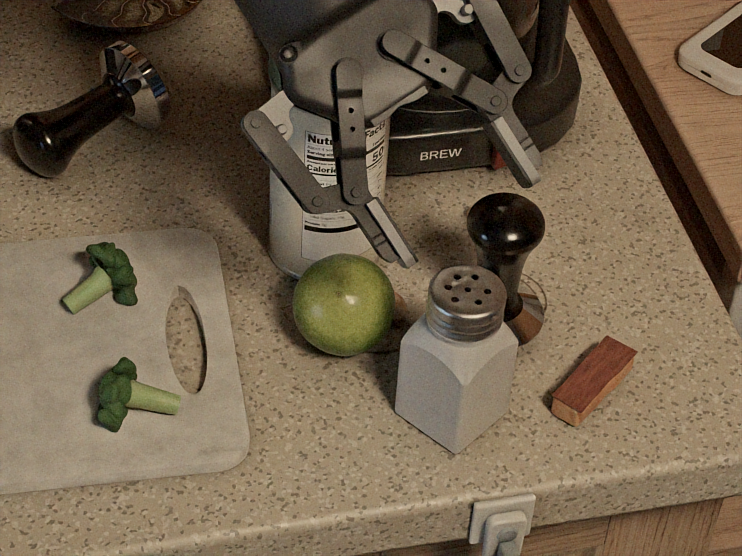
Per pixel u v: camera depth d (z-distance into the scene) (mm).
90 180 1099
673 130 1255
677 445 971
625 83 1375
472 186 1112
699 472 967
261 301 1033
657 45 1312
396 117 1094
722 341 1027
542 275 1058
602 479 954
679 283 1059
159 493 931
